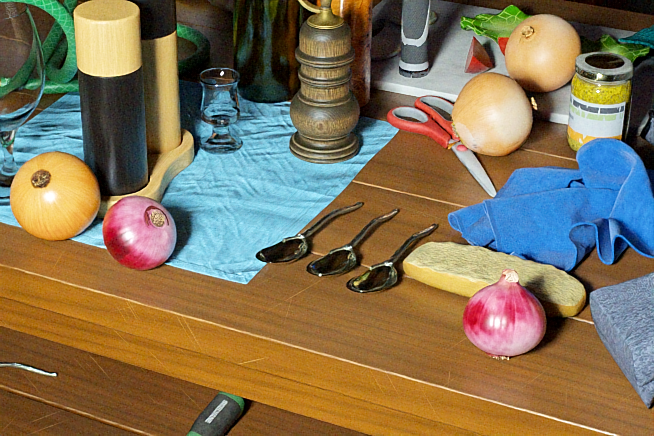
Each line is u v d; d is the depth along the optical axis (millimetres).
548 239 1386
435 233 1411
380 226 1422
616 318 1181
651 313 1177
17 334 1805
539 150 1564
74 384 1717
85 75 1377
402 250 1358
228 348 1279
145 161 1435
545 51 1616
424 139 1583
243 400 1648
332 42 1476
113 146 1402
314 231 1392
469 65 1681
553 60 1616
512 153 1557
